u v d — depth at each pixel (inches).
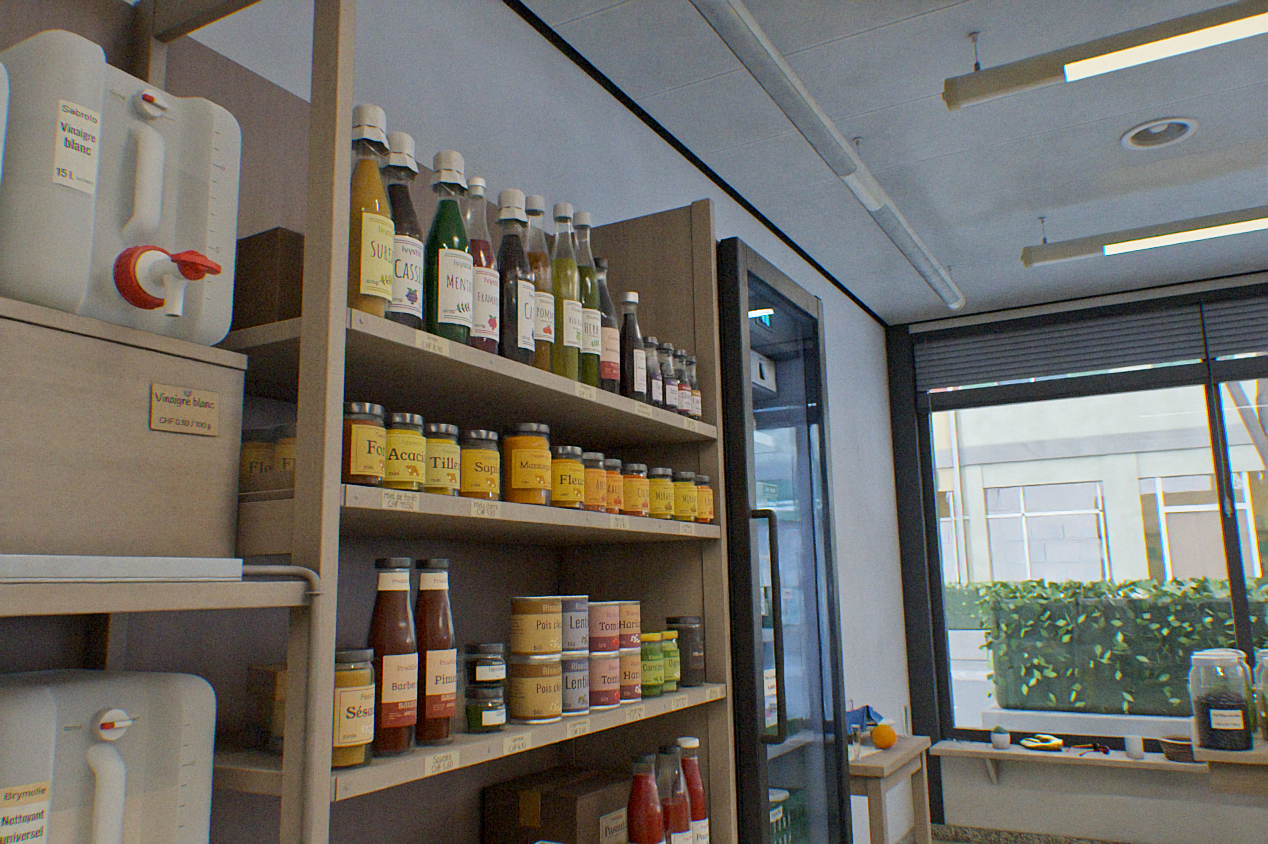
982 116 109.85
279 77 62.36
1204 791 161.75
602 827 67.44
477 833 69.57
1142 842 165.03
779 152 117.86
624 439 75.49
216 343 46.39
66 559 30.71
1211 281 171.82
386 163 49.09
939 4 88.40
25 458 34.64
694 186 119.91
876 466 182.65
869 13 89.55
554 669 53.94
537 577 79.32
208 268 37.43
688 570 76.25
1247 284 169.04
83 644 46.07
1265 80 103.32
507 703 62.93
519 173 85.75
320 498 40.04
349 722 40.66
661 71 98.82
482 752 47.24
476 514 48.67
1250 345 168.18
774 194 130.49
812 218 139.33
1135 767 160.31
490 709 50.09
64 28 48.39
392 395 56.85
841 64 98.22
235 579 36.13
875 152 118.42
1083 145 117.76
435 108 76.19
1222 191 132.79
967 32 93.00
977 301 182.43
